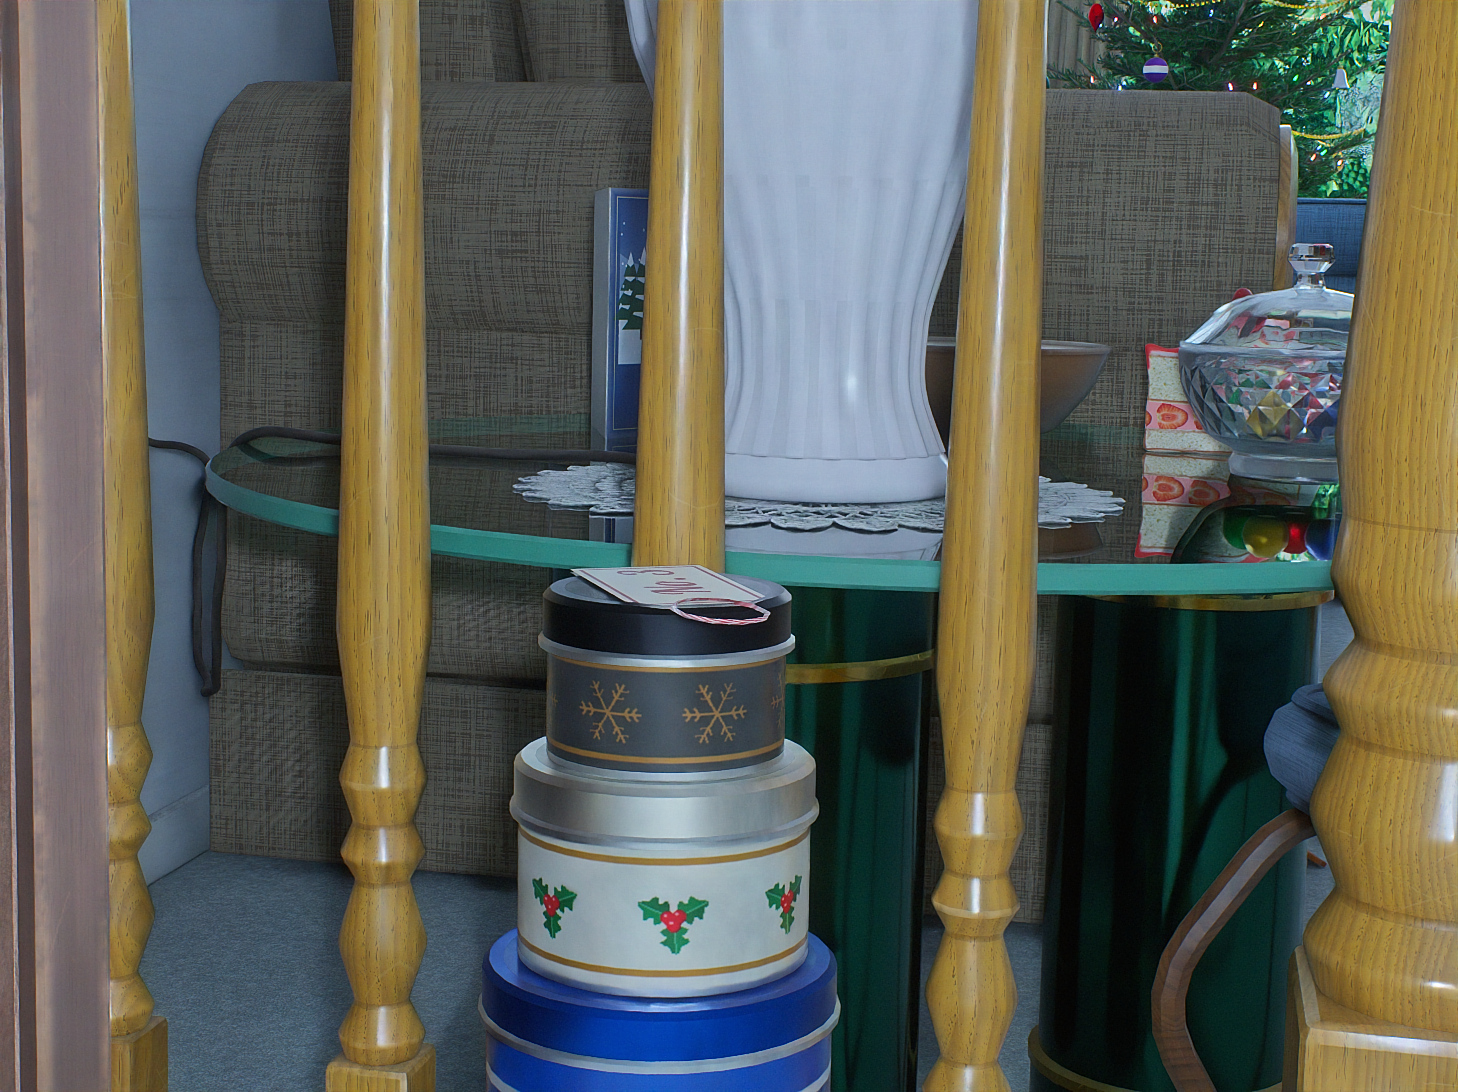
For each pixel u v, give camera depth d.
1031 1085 1.306
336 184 1.693
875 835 0.991
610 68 1.858
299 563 1.775
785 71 0.954
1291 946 1.249
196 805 1.851
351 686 0.789
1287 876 1.236
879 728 0.984
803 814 0.610
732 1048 0.587
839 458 0.999
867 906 0.993
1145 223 1.570
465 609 1.751
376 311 0.768
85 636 0.513
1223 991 1.224
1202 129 1.586
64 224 0.497
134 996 0.831
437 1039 1.453
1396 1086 0.697
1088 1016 1.250
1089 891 1.243
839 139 0.966
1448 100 0.671
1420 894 0.697
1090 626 1.230
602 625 0.588
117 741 0.814
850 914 0.989
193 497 1.839
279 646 1.791
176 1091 1.355
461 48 1.873
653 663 0.584
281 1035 1.453
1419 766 0.695
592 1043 0.585
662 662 0.584
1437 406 0.675
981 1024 0.755
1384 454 0.688
